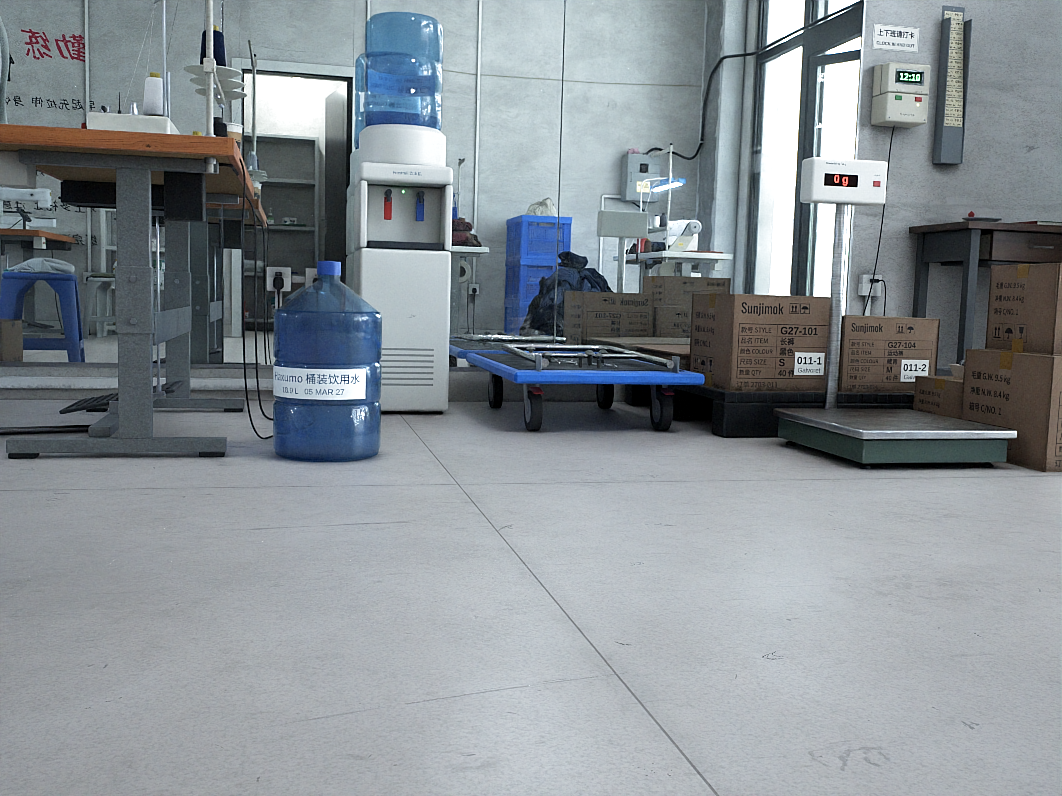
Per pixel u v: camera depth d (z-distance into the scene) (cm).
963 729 103.2
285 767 90.9
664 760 94.4
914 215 437.6
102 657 116.2
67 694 105.5
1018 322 282.5
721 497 220.7
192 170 245.8
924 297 433.1
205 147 235.5
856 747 98.3
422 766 91.8
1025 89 443.2
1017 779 92.6
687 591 149.1
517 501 210.2
